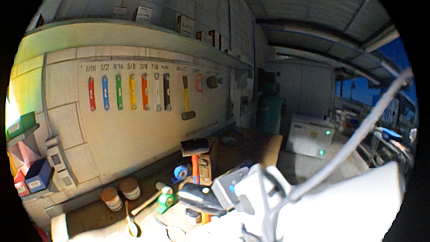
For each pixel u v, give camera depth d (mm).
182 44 569
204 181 679
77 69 265
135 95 555
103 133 431
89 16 149
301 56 4790
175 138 852
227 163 867
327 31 1167
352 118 2987
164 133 764
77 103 303
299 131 2255
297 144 2326
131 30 306
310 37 1912
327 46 1857
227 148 1094
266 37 3046
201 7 772
